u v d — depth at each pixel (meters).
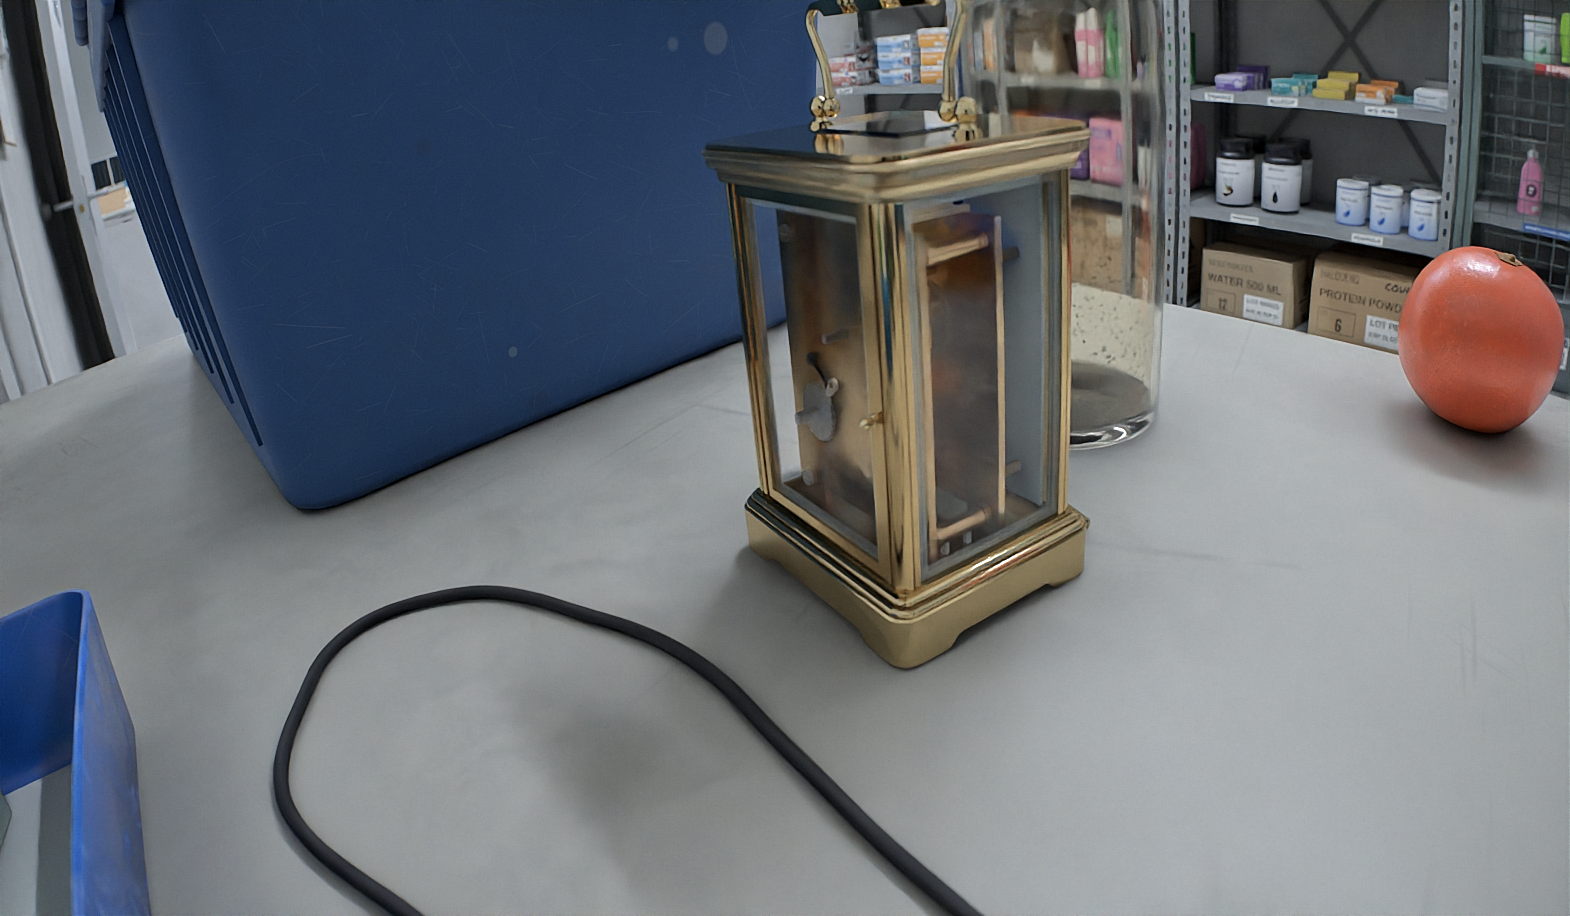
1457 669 0.184
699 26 0.386
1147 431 0.321
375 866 0.178
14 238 1.345
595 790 0.195
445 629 0.260
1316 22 2.564
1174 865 0.156
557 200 0.368
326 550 0.314
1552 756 0.153
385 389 0.341
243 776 0.206
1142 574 0.242
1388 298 2.388
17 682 0.199
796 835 0.178
